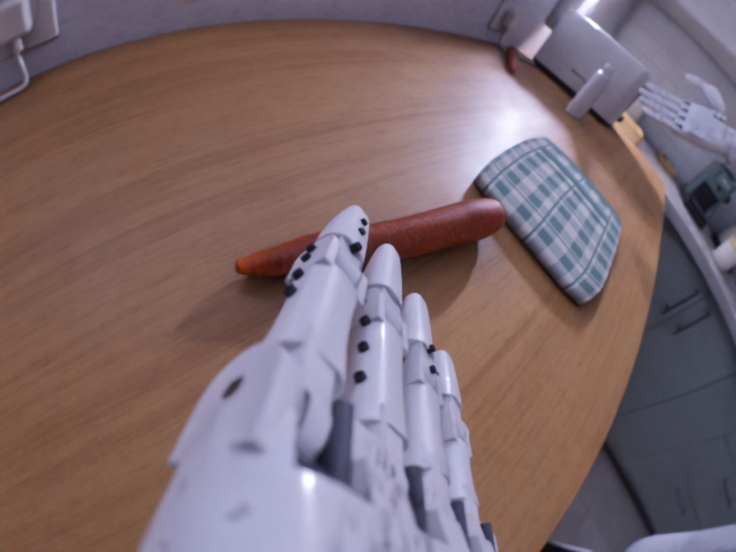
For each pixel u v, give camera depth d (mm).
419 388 79
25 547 52
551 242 233
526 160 291
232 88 224
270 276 159
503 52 579
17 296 105
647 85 365
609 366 208
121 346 119
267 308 151
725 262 625
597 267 246
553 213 256
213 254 155
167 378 120
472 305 191
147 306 131
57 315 111
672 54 725
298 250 152
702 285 672
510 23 526
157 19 232
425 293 184
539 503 139
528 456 152
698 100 729
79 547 67
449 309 184
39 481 74
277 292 156
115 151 163
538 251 226
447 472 62
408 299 119
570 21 507
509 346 185
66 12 150
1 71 136
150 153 171
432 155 254
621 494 1127
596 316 229
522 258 228
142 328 126
